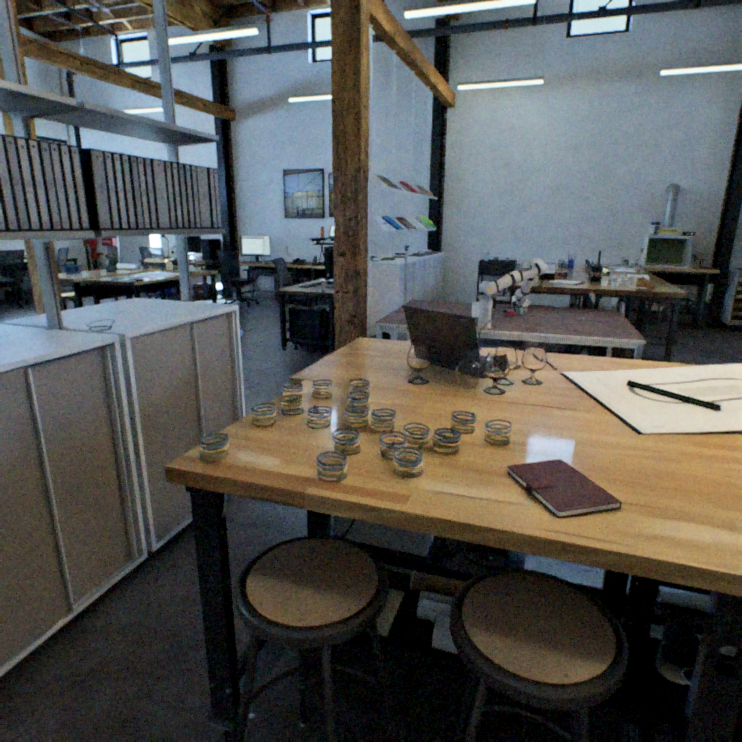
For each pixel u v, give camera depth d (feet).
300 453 4.322
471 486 3.803
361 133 15.778
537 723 5.418
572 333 11.974
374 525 6.917
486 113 28.105
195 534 4.333
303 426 4.891
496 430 4.673
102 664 6.095
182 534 8.630
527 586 3.884
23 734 5.259
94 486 6.684
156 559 7.989
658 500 3.631
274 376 17.450
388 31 17.344
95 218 6.494
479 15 27.007
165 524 7.973
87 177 6.382
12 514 5.587
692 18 24.225
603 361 7.284
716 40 24.150
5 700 5.629
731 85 24.401
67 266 25.782
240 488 3.891
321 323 20.561
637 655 5.263
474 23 25.645
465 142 28.830
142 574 7.648
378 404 5.497
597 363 7.177
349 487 3.775
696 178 25.794
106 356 6.586
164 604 7.054
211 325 8.687
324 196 32.296
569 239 28.397
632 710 4.667
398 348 7.941
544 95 26.995
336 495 3.663
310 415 4.813
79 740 5.203
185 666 6.076
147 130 7.583
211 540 4.290
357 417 5.127
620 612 5.943
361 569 4.059
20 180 5.506
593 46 25.755
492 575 4.006
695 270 25.148
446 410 5.337
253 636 3.915
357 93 15.441
